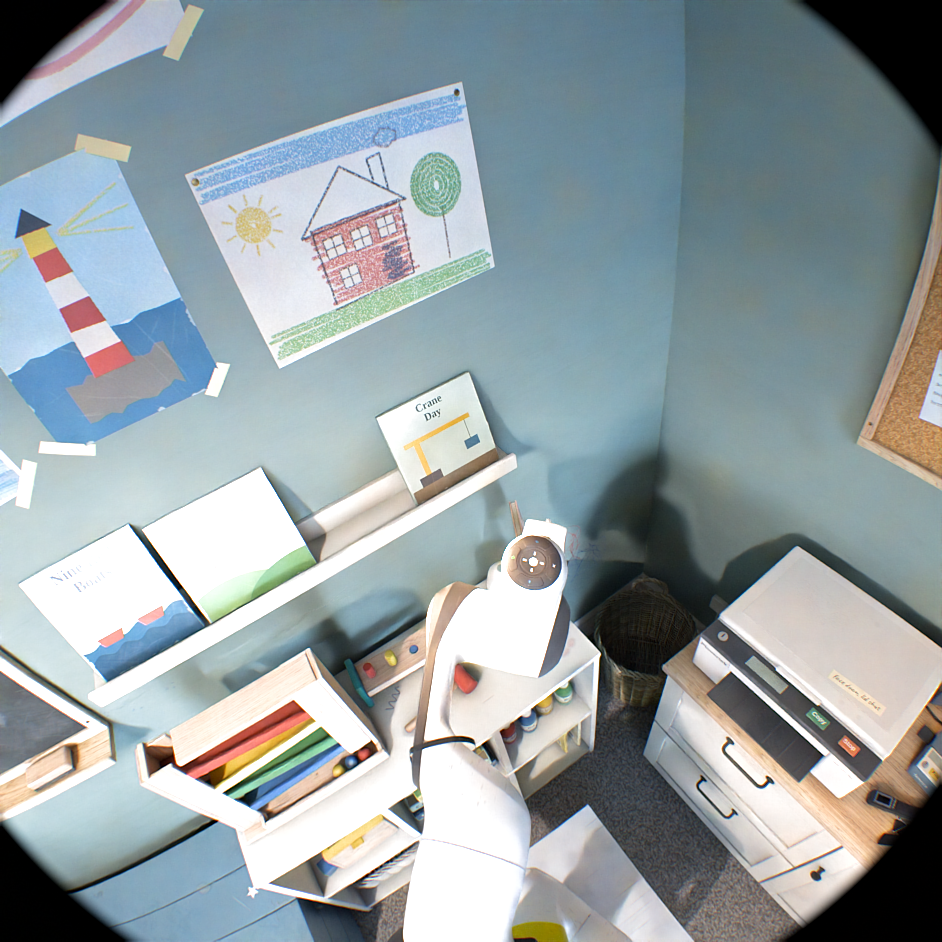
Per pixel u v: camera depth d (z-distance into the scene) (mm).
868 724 796
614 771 1603
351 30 589
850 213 764
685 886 1314
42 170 497
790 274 919
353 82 626
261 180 633
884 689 830
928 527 887
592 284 1043
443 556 1254
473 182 790
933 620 949
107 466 717
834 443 1007
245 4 514
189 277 651
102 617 788
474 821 455
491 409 1077
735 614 1012
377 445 966
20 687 797
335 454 926
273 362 776
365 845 1181
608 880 948
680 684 1097
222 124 577
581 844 1009
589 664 1159
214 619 878
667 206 1039
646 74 841
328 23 572
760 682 919
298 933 1043
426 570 1247
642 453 1506
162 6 469
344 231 727
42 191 508
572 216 927
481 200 814
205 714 824
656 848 1409
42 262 545
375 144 683
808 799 860
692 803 1387
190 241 629
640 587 2010
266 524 877
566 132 827
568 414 1224
